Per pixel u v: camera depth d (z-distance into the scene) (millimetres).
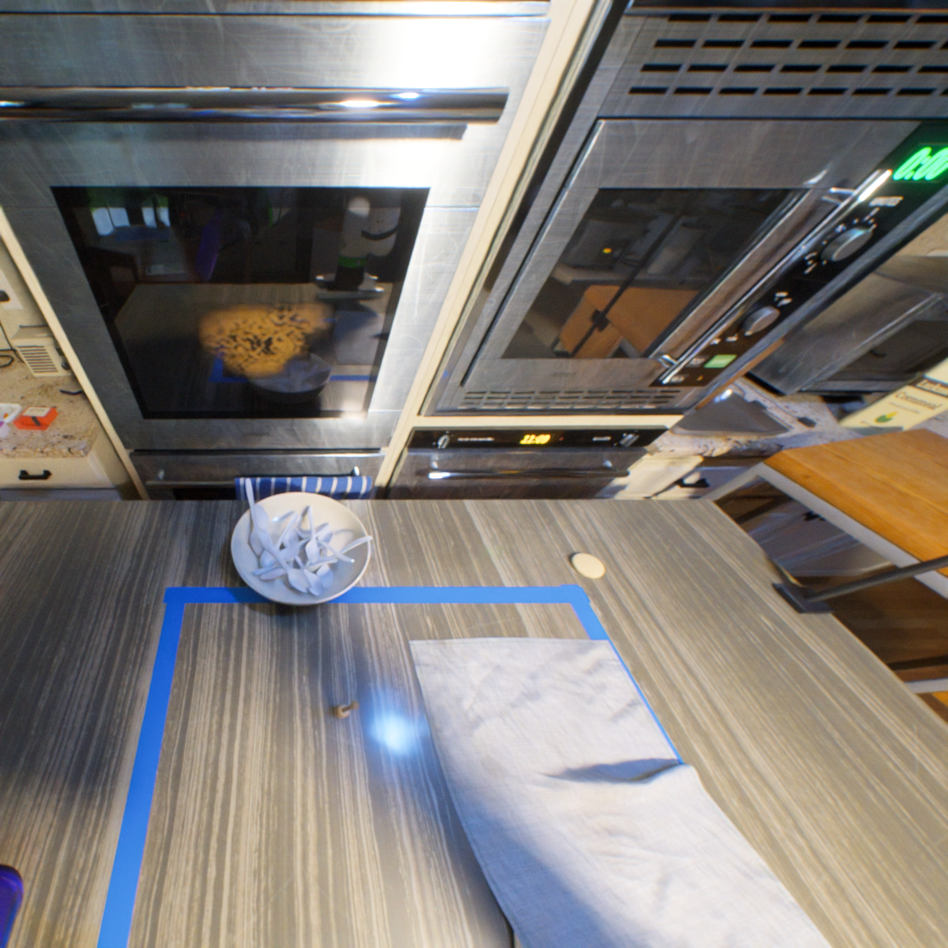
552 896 382
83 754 463
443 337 631
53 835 413
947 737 478
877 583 523
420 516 721
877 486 667
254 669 531
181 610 590
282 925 369
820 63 371
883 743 473
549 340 620
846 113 401
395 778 448
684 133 403
